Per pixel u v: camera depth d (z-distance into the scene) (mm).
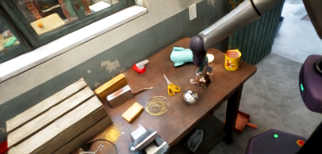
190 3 1362
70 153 861
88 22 1126
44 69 943
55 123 811
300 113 1717
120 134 891
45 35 1023
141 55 1302
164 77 1150
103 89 1065
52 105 910
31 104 983
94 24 1120
